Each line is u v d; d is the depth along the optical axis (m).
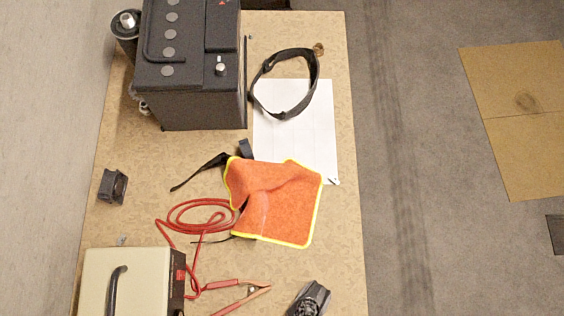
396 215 1.577
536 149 1.691
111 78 0.818
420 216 1.577
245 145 0.726
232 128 0.773
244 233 0.659
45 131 0.593
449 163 1.663
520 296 1.471
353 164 0.760
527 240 1.549
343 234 0.711
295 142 0.774
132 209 0.719
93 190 0.730
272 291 0.673
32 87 0.559
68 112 0.661
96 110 0.769
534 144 1.700
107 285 0.553
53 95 0.615
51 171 0.610
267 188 0.685
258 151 0.765
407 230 1.555
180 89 0.614
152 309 0.543
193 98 0.646
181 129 0.767
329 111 0.800
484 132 1.720
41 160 0.583
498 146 1.692
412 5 1.970
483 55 1.864
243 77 0.776
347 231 0.713
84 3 0.713
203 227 0.694
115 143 0.765
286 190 0.736
